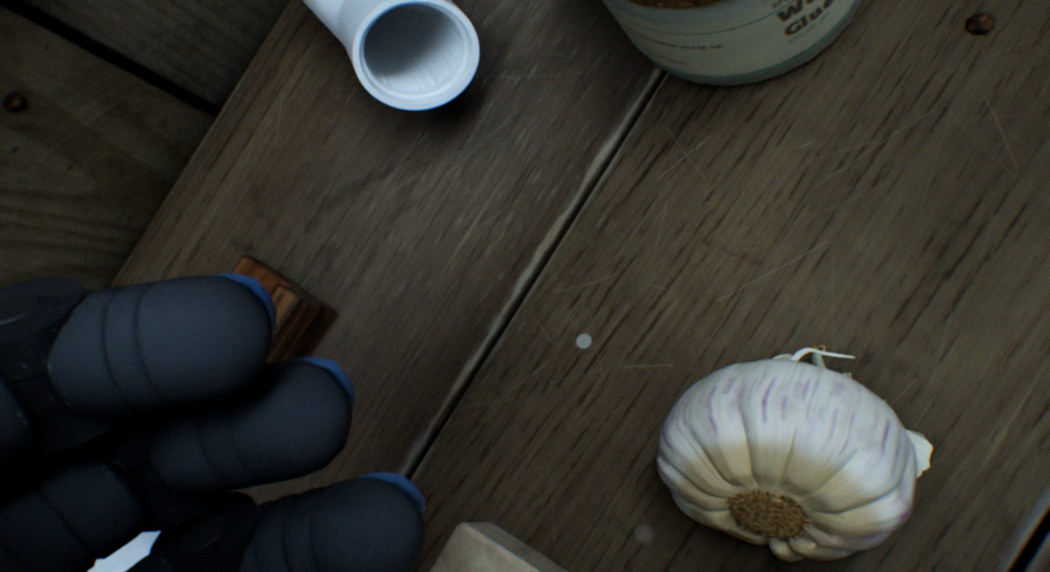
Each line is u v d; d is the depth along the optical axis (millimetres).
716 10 263
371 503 160
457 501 313
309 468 156
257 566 160
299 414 152
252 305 142
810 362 281
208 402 144
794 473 225
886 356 274
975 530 255
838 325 281
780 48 287
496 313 325
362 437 333
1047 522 272
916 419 267
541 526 301
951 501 259
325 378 159
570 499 299
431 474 319
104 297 141
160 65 369
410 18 360
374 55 351
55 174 358
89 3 336
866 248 283
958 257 273
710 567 279
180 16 365
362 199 356
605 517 294
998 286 267
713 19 267
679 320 299
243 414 152
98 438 153
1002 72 280
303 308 331
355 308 346
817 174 294
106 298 141
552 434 306
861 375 275
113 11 344
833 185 291
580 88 332
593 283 313
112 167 375
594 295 312
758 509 235
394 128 358
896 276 278
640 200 314
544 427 308
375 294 344
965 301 269
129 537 158
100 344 136
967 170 277
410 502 164
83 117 355
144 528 160
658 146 316
